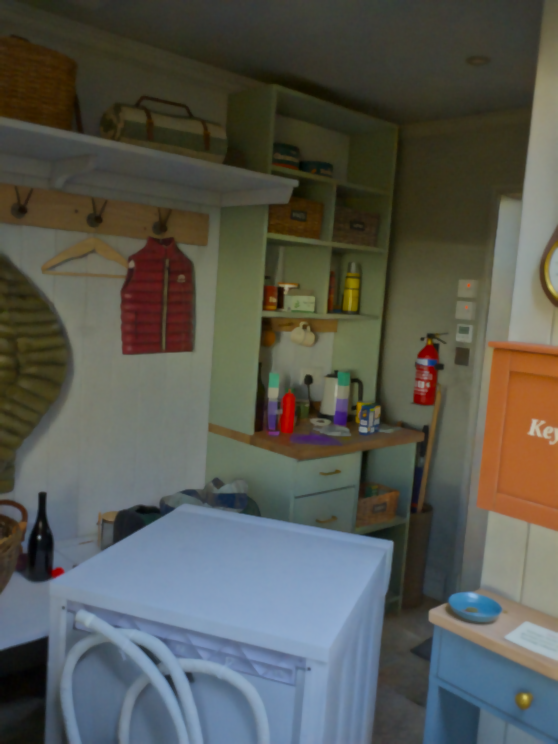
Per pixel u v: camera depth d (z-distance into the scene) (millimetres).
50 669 1516
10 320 2429
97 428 2828
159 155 2313
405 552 3398
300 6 2244
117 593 1460
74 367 2727
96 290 2745
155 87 2801
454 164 3517
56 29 2495
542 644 1314
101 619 1467
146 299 2799
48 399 2522
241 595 1493
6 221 2456
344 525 3065
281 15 2329
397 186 3777
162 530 1849
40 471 2690
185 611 1402
